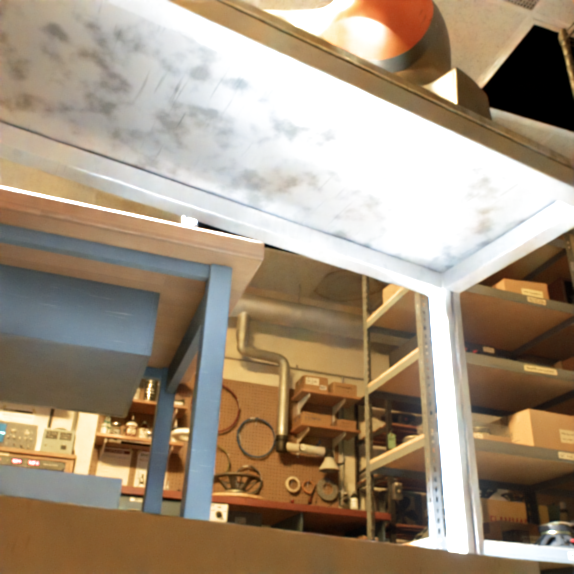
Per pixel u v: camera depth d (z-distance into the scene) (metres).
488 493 4.884
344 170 0.988
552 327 3.356
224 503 3.869
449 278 1.220
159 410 1.750
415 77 1.060
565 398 3.168
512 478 3.186
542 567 3.016
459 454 1.077
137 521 0.527
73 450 4.151
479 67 3.276
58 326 1.308
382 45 1.145
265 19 0.754
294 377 5.178
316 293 5.482
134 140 0.948
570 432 2.842
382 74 0.821
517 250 1.096
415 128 0.847
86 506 0.514
